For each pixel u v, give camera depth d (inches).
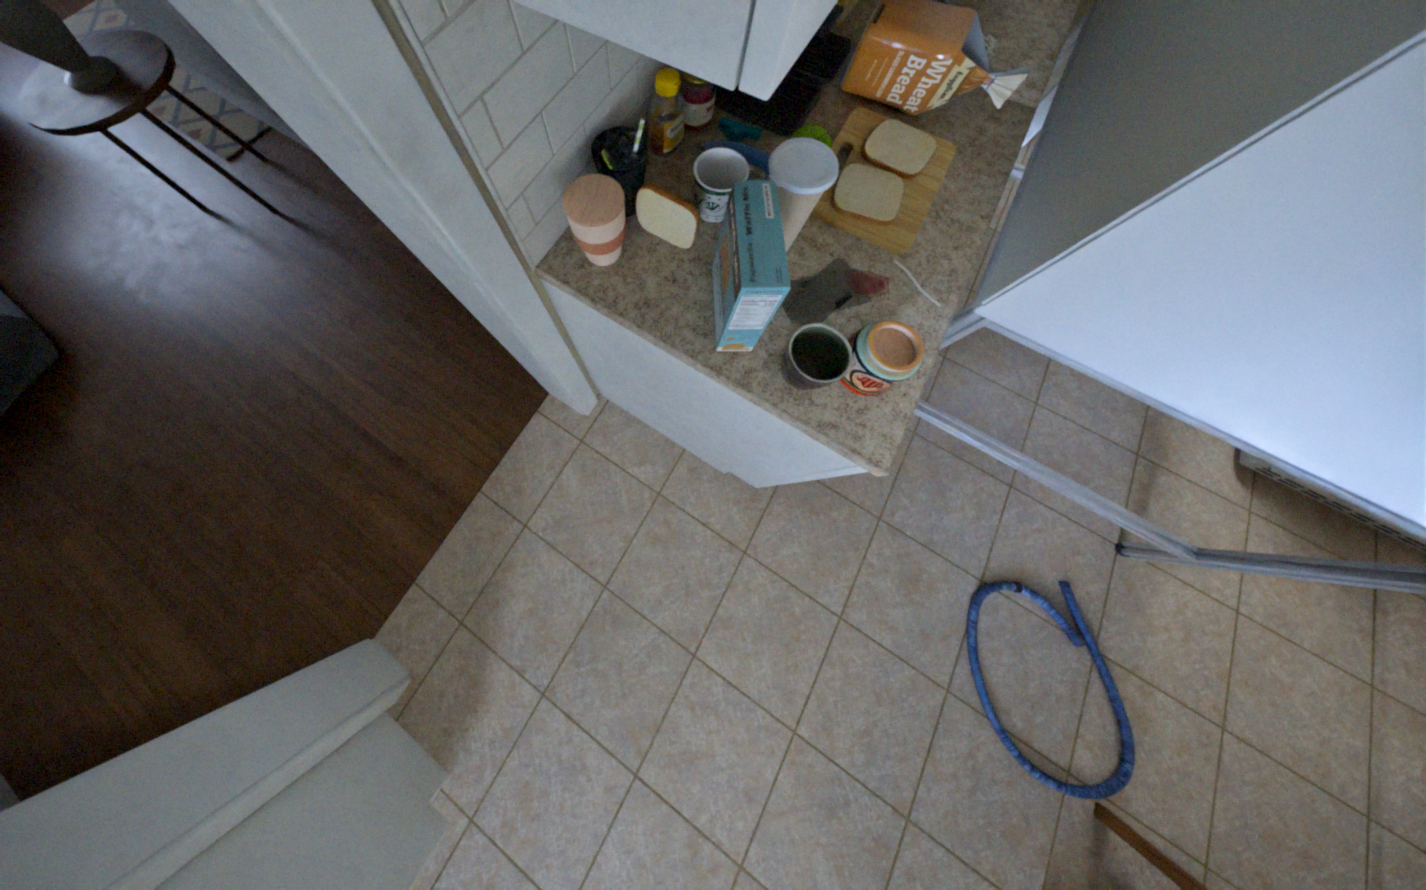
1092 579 51.61
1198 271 22.62
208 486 59.39
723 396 28.63
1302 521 53.07
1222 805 43.93
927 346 25.76
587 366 49.09
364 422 61.94
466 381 63.69
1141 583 51.28
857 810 44.78
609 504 56.66
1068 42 49.71
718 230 29.34
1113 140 27.50
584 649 50.83
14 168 82.93
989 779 45.30
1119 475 55.74
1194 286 23.31
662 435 59.73
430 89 16.14
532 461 59.06
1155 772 45.04
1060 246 26.64
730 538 54.65
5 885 20.65
